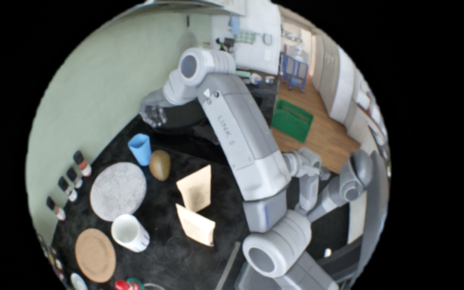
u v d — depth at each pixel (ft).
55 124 1.143
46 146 1.079
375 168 0.800
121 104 2.235
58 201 1.455
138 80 2.340
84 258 1.184
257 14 2.466
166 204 1.670
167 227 1.524
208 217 1.588
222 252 1.380
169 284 1.187
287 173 0.687
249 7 2.268
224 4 1.489
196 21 2.742
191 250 1.394
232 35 3.505
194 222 1.037
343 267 1.107
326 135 7.002
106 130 2.142
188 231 1.208
